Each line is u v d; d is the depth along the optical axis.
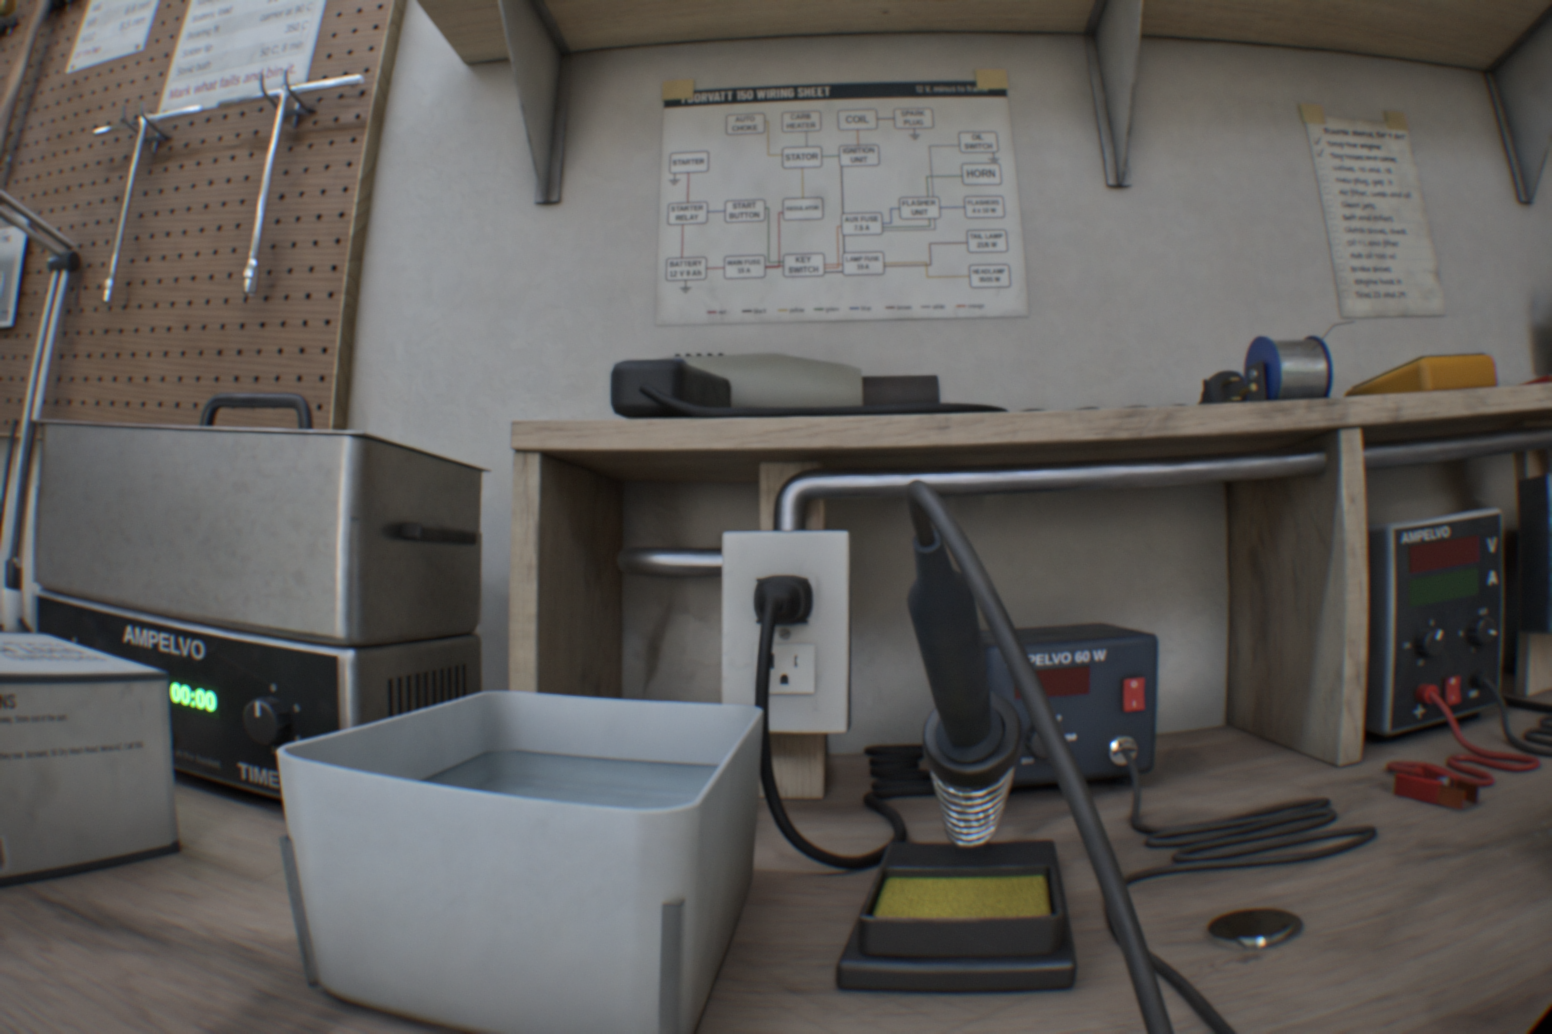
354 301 0.794
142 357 0.794
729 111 0.797
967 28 0.781
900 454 0.540
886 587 0.690
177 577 0.429
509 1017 0.201
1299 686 0.504
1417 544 0.472
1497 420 0.495
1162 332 0.709
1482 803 0.293
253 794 0.418
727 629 0.501
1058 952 0.242
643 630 0.704
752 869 0.354
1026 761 0.492
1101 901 0.307
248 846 0.333
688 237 0.773
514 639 0.511
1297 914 0.247
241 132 0.838
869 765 0.613
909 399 0.654
